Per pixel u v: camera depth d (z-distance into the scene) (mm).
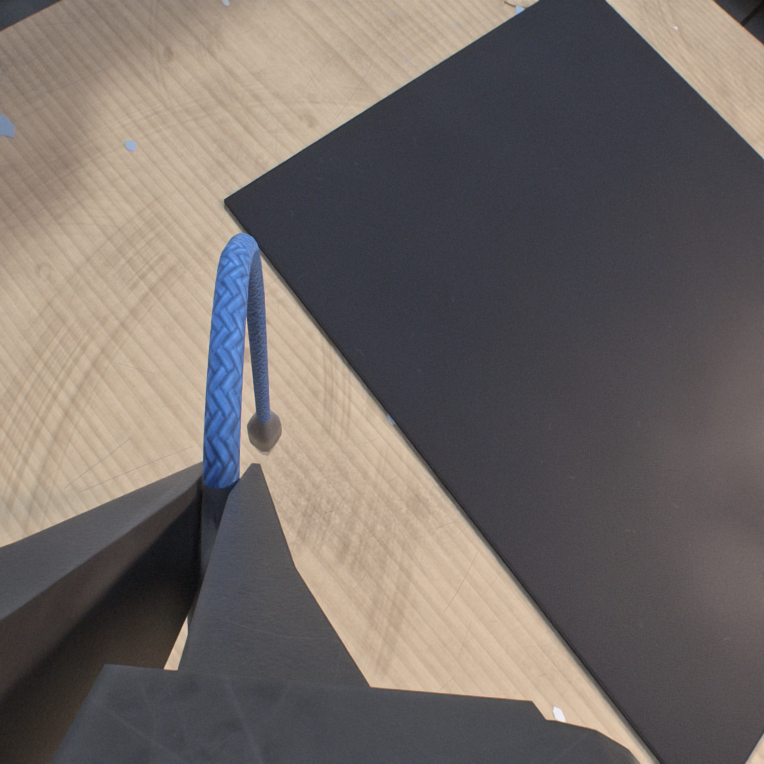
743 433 379
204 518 95
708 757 311
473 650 311
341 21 440
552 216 410
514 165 419
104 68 392
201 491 96
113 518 77
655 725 312
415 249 383
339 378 348
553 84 452
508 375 364
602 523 343
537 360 371
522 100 441
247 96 404
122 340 334
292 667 52
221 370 95
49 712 63
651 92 466
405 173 401
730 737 316
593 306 391
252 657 52
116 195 363
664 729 312
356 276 369
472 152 417
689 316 402
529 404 360
